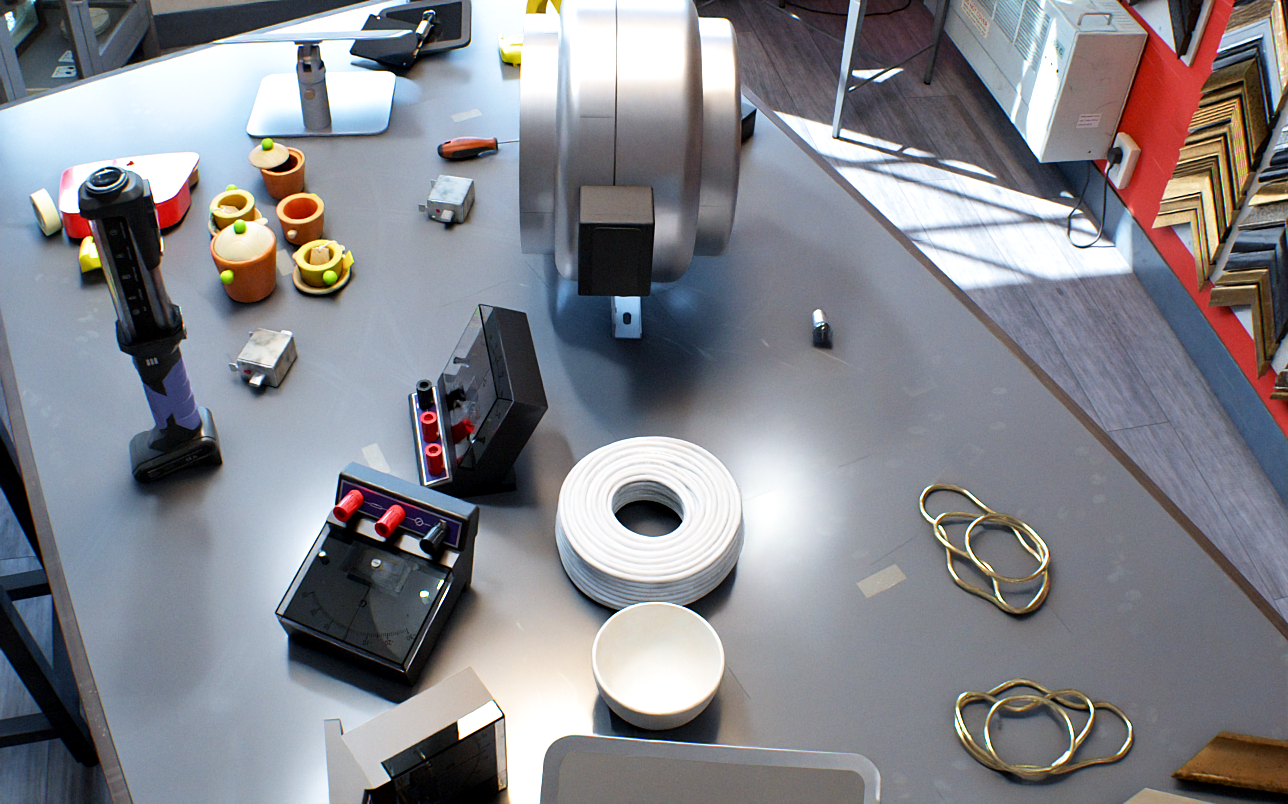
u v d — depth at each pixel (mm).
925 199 2971
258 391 1261
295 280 1366
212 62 1698
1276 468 2363
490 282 1397
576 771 844
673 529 1170
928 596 1130
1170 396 2548
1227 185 2376
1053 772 1000
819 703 1046
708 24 1208
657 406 1279
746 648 1082
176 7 3221
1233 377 2482
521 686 1043
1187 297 2620
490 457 1148
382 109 1617
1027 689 1063
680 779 844
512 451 1149
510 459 1156
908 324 1387
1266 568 2233
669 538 1096
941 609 1120
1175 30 2475
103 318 1323
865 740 1023
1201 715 1046
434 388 1239
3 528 2133
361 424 1238
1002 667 1078
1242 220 2379
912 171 3049
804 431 1266
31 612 2014
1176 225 2617
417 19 1718
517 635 1078
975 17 3049
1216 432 2481
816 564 1150
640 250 1125
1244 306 2409
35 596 1916
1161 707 1052
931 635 1100
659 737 1016
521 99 1143
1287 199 2192
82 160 1526
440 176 1481
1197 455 2432
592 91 1120
